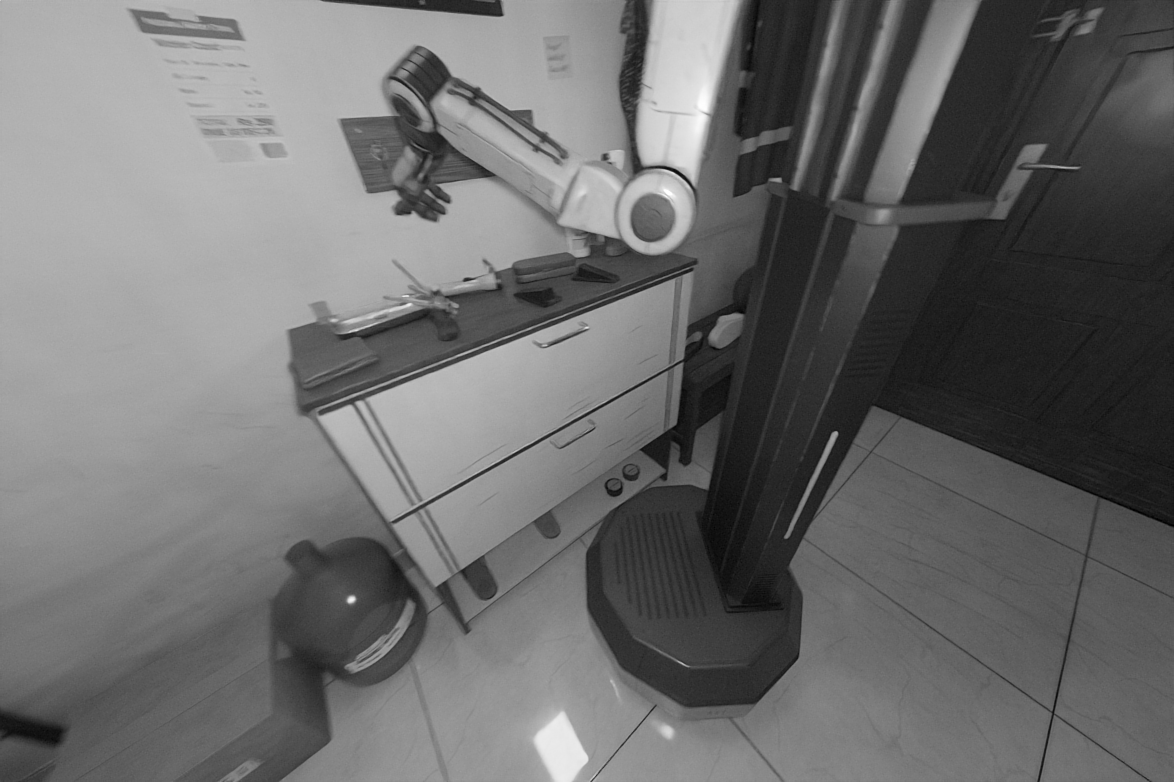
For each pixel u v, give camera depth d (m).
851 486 1.415
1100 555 1.144
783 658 0.813
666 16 0.340
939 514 1.294
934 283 0.389
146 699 0.788
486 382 0.710
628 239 0.458
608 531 1.046
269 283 0.712
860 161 0.372
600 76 0.935
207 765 0.713
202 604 0.896
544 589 1.176
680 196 0.414
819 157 0.430
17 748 0.789
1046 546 1.178
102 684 0.836
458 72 0.751
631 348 0.945
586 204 0.460
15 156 0.493
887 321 0.415
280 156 0.646
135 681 0.818
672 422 1.267
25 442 0.608
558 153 0.451
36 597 0.701
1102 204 1.062
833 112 0.402
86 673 0.807
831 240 0.415
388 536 1.155
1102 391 1.202
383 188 0.745
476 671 1.008
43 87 0.484
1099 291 1.126
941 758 0.815
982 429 1.489
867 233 0.372
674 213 0.421
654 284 0.890
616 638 0.864
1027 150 1.121
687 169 0.407
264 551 0.933
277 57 0.595
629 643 0.833
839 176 0.396
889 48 0.329
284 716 0.787
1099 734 0.829
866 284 0.393
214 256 0.649
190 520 0.803
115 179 0.550
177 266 0.627
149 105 0.540
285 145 0.643
